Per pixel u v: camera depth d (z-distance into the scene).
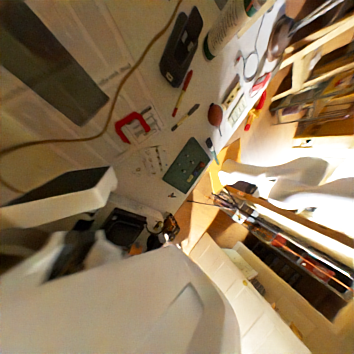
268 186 3.020
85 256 0.073
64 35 0.157
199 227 2.015
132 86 0.217
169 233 0.345
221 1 0.225
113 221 0.227
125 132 0.243
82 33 0.164
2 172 0.180
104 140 0.230
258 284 2.673
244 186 1.599
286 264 4.808
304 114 2.284
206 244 2.059
